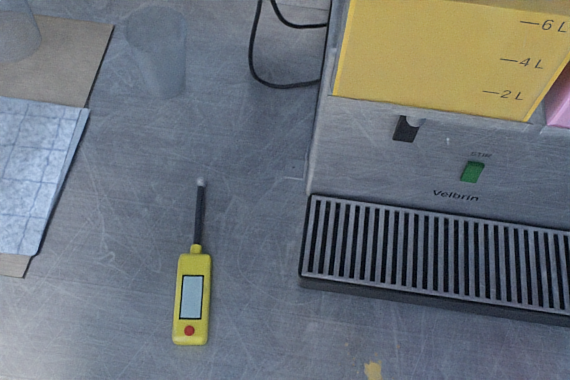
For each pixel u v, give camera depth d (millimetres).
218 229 772
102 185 796
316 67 908
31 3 949
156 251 754
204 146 832
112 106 859
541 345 715
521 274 718
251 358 695
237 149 832
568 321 702
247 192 800
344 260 752
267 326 713
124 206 783
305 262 715
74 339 697
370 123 625
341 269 746
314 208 750
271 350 700
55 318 708
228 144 835
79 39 910
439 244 733
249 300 728
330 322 719
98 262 744
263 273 746
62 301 718
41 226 753
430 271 716
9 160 797
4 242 741
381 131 634
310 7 966
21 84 865
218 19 948
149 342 699
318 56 919
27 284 727
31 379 674
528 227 749
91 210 778
